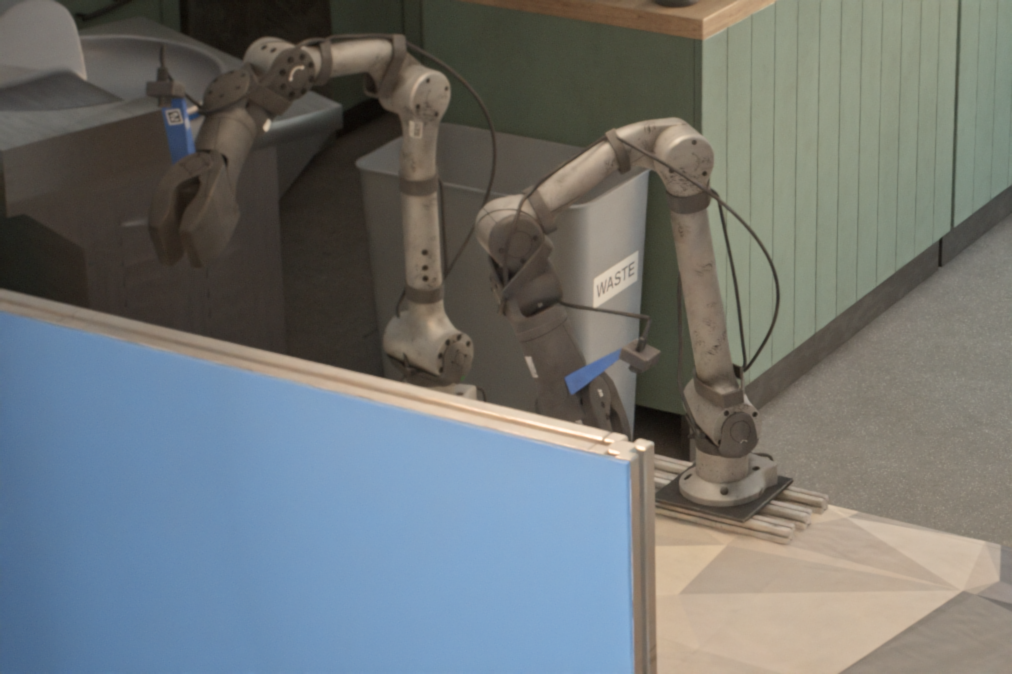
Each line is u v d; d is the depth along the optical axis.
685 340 5.729
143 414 2.606
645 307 5.740
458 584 2.519
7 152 4.996
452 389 3.887
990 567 3.639
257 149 5.372
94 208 5.169
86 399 2.630
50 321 2.624
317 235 6.879
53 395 2.647
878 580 3.599
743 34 5.610
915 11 6.315
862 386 6.190
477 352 5.569
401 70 3.699
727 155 5.652
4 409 2.682
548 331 3.504
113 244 5.222
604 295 5.502
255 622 2.640
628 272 5.568
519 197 3.489
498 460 2.450
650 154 3.483
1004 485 5.787
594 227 5.401
